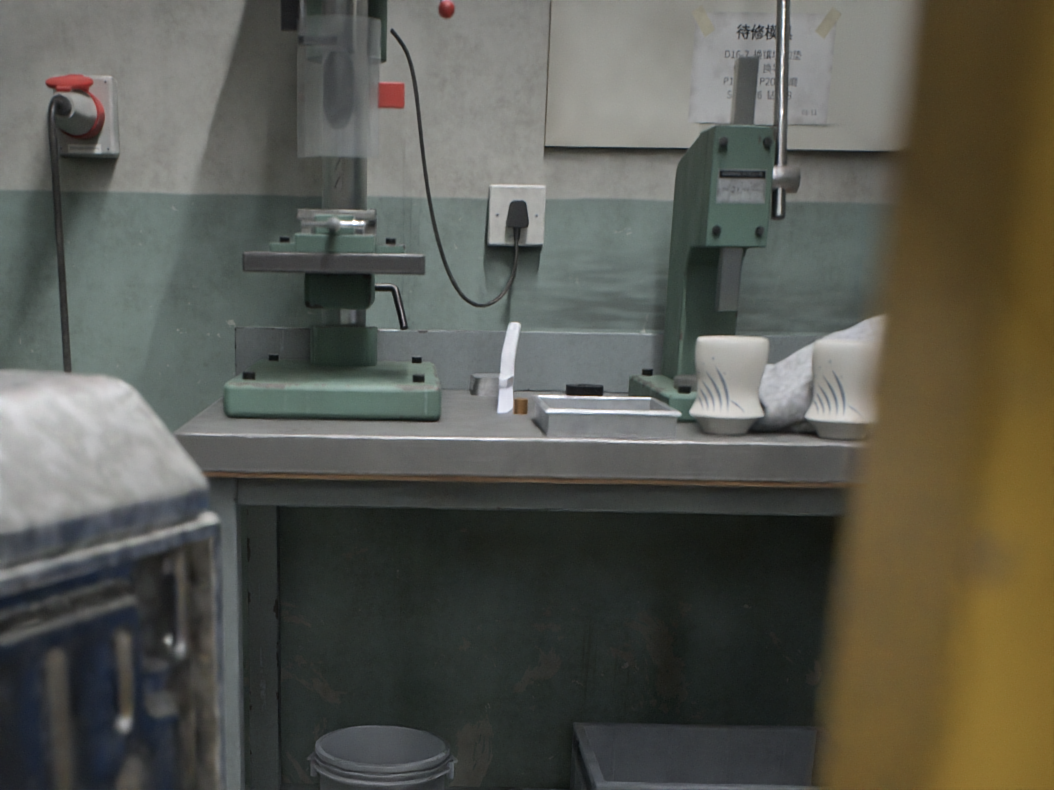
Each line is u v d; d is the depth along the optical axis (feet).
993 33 0.652
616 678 8.372
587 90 7.376
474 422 6.256
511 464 5.736
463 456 5.730
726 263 6.414
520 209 7.417
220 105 7.477
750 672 8.348
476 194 7.587
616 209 7.598
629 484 5.915
